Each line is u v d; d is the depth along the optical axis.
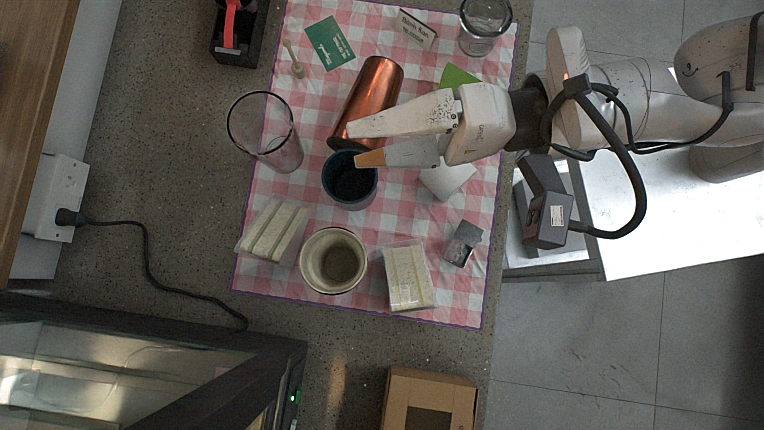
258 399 0.472
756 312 1.642
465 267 0.763
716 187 0.847
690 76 0.412
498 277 0.762
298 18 0.820
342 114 0.725
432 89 0.804
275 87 0.803
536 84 0.430
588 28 1.783
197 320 0.751
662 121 0.389
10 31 0.630
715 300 1.648
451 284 0.759
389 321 0.752
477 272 0.762
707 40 0.398
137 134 0.792
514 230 1.528
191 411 0.317
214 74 0.807
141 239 0.768
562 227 0.379
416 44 0.814
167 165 0.785
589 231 0.390
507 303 1.644
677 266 0.828
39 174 0.673
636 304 1.645
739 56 0.386
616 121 0.384
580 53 0.343
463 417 0.652
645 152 0.424
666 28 1.784
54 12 0.634
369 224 0.772
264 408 0.507
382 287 0.758
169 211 0.775
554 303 1.644
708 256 0.831
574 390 1.605
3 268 0.598
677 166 0.852
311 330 0.750
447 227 0.772
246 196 0.778
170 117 0.796
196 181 0.781
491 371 1.613
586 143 0.340
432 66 0.809
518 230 1.528
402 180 0.782
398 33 0.817
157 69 0.808
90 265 0.762
